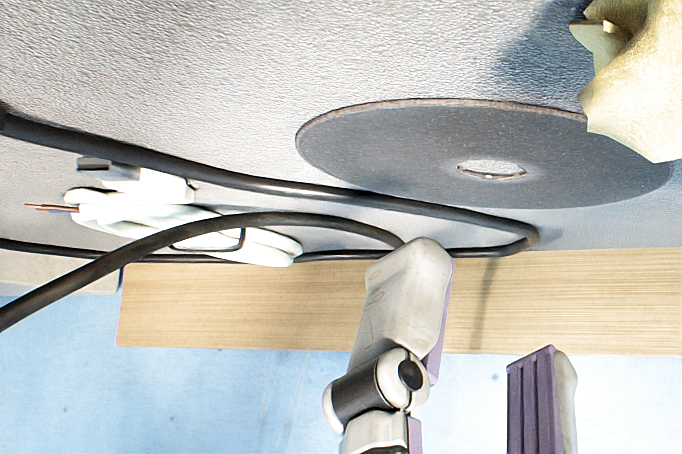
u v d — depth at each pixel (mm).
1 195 287
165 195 241
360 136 192
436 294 149
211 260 437
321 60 149
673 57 86
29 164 238
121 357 532
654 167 216
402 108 170
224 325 472
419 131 187
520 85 160
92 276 223
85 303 553
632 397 403
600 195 253
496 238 360
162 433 508
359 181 242
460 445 432
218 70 155
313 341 447
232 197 280
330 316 446
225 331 471
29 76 161
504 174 234
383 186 248
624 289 387
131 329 498
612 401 406
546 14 127
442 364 445
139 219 277
